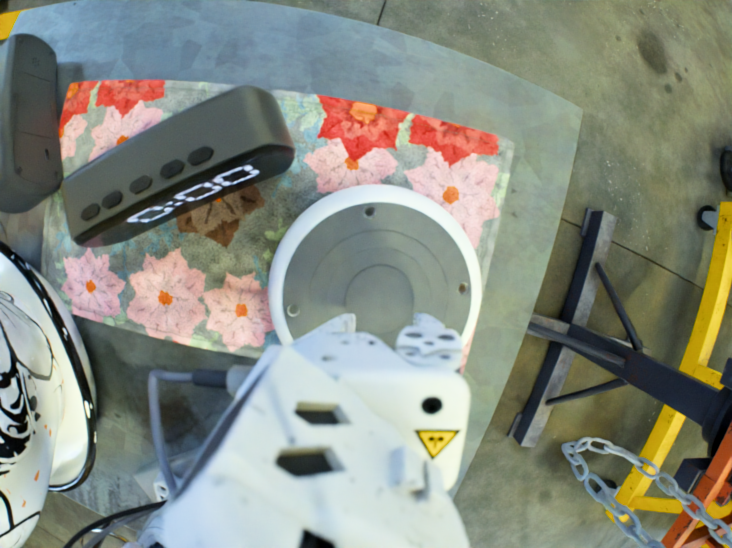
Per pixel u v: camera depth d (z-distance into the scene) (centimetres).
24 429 14.4
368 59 21.9
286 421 6.0
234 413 6.6
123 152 15.9
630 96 89.4
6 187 15.9
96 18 19.8
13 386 14.6
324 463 6.1
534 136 23.1
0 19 24.3
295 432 5.9
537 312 98.7
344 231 19.5
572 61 87.4
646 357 61.3
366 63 21.9
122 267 22.8
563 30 85.6
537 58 87.1
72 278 22.7
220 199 22.5
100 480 26.0
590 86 88.8
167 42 20.8
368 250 19.7
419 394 8.8
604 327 100.7
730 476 27.1
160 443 10.4
